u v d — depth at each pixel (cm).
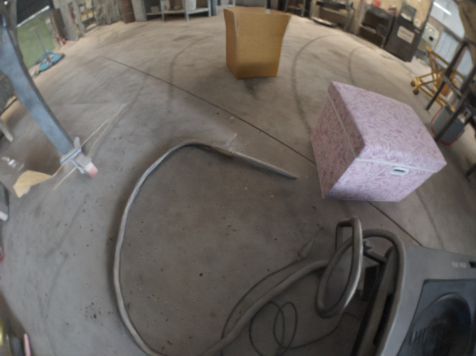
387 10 214.1
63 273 45.9
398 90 135.7
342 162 53.5
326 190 64.3
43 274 43.3
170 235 58.6
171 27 230.7
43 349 23.7
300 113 95.2
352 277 31.0
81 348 31.0
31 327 27.3
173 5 303.0
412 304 25.2
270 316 44.8
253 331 42.3
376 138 41.6
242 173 72.8
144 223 60.5
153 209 63.6
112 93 111.5
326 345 37.7
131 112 96.1
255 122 89.6
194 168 73.8
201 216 62.8
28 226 53.5
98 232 57.1
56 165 68.5
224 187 69.2
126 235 57.6
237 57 100.8
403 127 46.3
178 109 95.7
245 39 91.2
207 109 95.2
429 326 23.4
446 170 77.2
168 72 123.7
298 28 235.3
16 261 42.1
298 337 40.4
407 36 198.7
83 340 33.2
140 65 137.5
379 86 131.4
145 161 75.7
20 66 23.4
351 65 152.5
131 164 74.8
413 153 39.7
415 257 32.2
